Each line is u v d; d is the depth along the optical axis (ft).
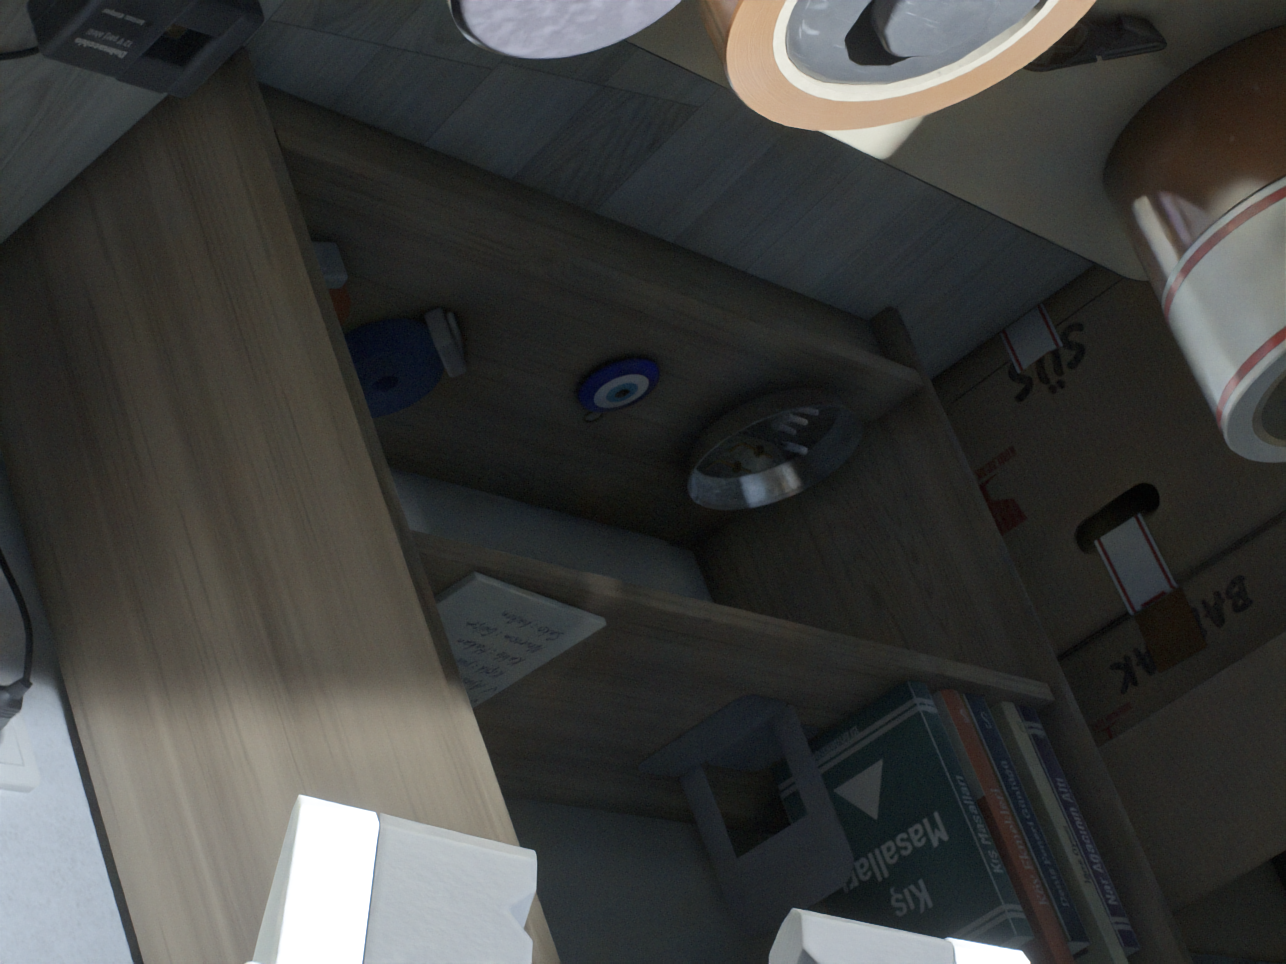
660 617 6.626
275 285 6.217
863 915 7.400
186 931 6.035
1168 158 3.058
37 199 6.686
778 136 7.526
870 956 0.594
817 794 7.210
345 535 5.970
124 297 6.489
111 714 6.278
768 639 6.932
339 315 6.852
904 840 7.367
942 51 2.495
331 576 5.972
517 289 7.185
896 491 8.348
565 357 7.536
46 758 6.291
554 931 7.157
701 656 6.883
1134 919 7.703
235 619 6.110
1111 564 8.478
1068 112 3.047
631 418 7.925
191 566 6.214
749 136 7.480
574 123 7.169
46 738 6.326
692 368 7.809
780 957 0.608
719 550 8.669
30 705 6.344
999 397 8.786
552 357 7.514
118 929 6.173
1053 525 8.613
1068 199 3.200
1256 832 8.041
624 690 6.896
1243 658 7.973
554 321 7.370
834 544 8.440
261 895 5.930
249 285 6.263
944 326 8.689
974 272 8.476
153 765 6.176
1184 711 8.060
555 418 7.784
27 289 6.689
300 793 5.917
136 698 6.242
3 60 6.207
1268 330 2.951
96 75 6.387
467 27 1.731
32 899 6.025
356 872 0.572
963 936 7.225
